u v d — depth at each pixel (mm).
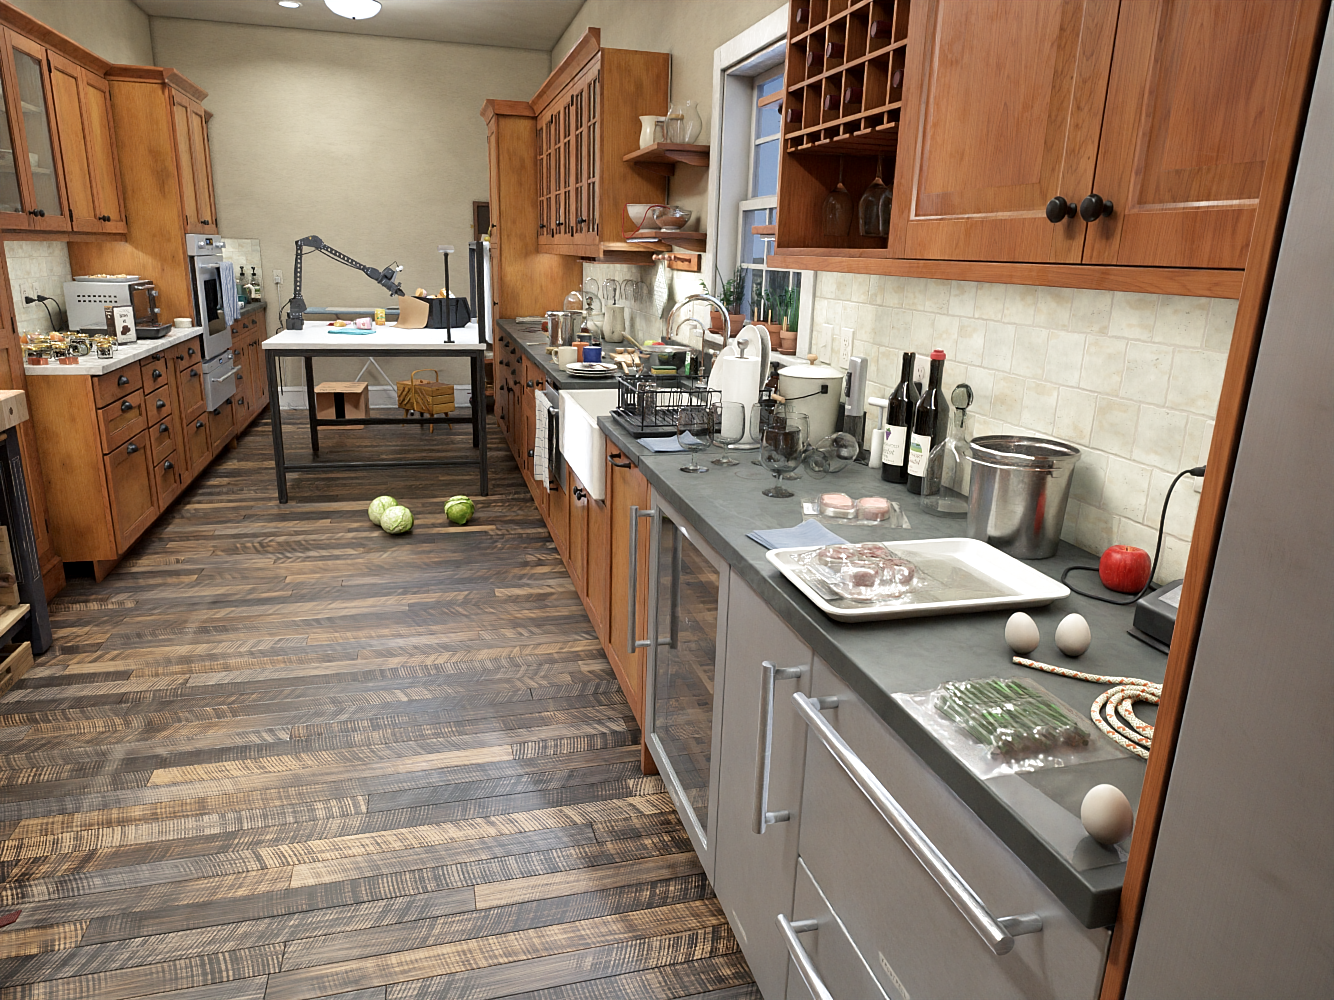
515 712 2789
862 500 1813
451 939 1870
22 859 2071
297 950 1829
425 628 3379
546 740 2636
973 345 1918
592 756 2560
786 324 2845
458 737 2638
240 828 2202
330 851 2129
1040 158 1226
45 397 3492
